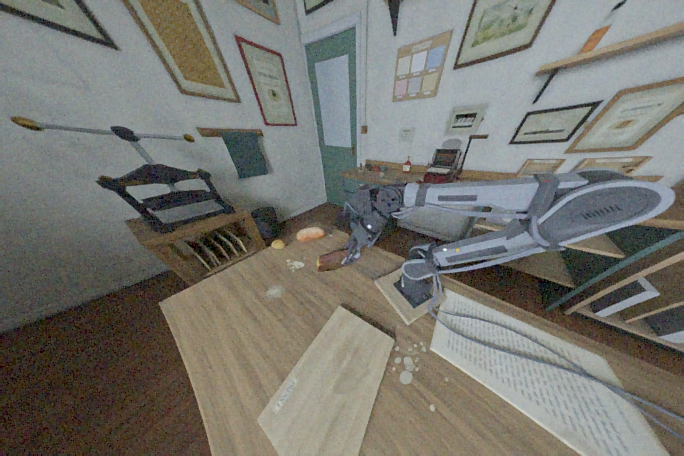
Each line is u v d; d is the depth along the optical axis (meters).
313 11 1.877
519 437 0.316
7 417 1.073
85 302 1.563
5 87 1.172
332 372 0.363
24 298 1.414
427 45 1.459
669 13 1.041
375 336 0.418
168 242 1.272
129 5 1.314
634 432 0.339
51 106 1.241
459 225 1.975
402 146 1.927
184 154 1.627
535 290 1.553
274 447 0.303
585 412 0.347
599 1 1.092
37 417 1.053
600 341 1.251
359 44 1.735
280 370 0.379
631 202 0.209
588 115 1.208
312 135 2.568
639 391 0.380
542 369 0.388
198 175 1.432
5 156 1.215
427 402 0.337
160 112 1.478
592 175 0.238
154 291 1.611
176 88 1.503
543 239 0.243
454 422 0.321
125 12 1.320
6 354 1.309
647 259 1.093
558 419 0.336
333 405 0.325
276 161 2.269
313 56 2.085
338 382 0.350
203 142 1.690
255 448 0.304
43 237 1.357
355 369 0.366
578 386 0.373
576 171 0.260
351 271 0.615
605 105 1.184
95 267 1.530
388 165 2.103
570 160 1.328
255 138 1.912
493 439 0.311
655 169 1.212
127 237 1.570
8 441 1.008
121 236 1.548
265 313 0.487
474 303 0.506
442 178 1.395
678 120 1.125
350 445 0.292
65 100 1.258
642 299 1.168
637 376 0.397
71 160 1.317
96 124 1.331
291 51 2.036
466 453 0.299
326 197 3.242
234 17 1.650
